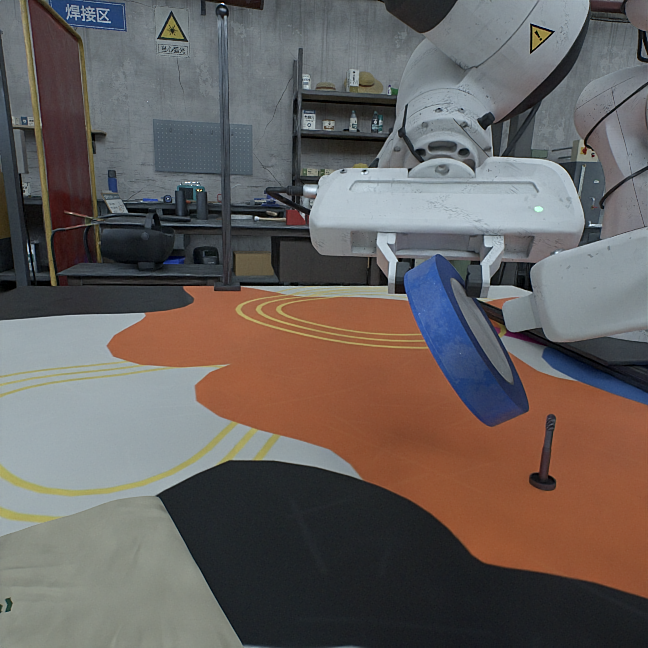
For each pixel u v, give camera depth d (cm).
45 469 42.5
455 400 59.4
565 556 34.2
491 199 39.7
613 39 542.8
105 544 33.1
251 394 59.3
